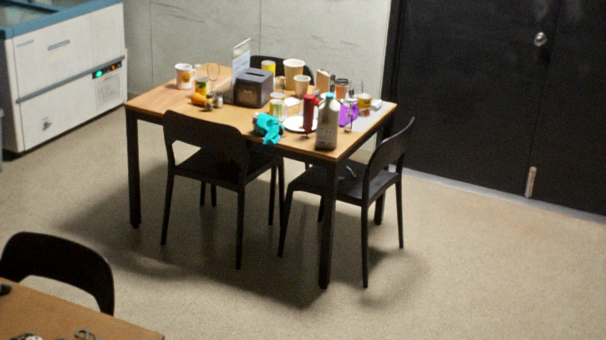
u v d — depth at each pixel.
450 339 3.786
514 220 4.846
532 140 4.967
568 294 4.180
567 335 3.872
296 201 4.907
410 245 4.519
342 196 4.049
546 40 4.703
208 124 3.917
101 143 5.499
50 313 2.597
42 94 5.187
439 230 4.688
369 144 5.369
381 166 3.907
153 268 4.176
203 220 4.641
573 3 4.571
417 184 5.203
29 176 5.014
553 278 4.305
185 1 5.581
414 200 5.003
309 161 3.844
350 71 5.232
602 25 4.550
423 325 3.869
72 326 2.543
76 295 3.936
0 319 2.559
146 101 4.249
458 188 5.180
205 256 4.302
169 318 3.809
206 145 3.993
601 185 4.882
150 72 5.939
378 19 5.018
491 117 5.014
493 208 4.967
